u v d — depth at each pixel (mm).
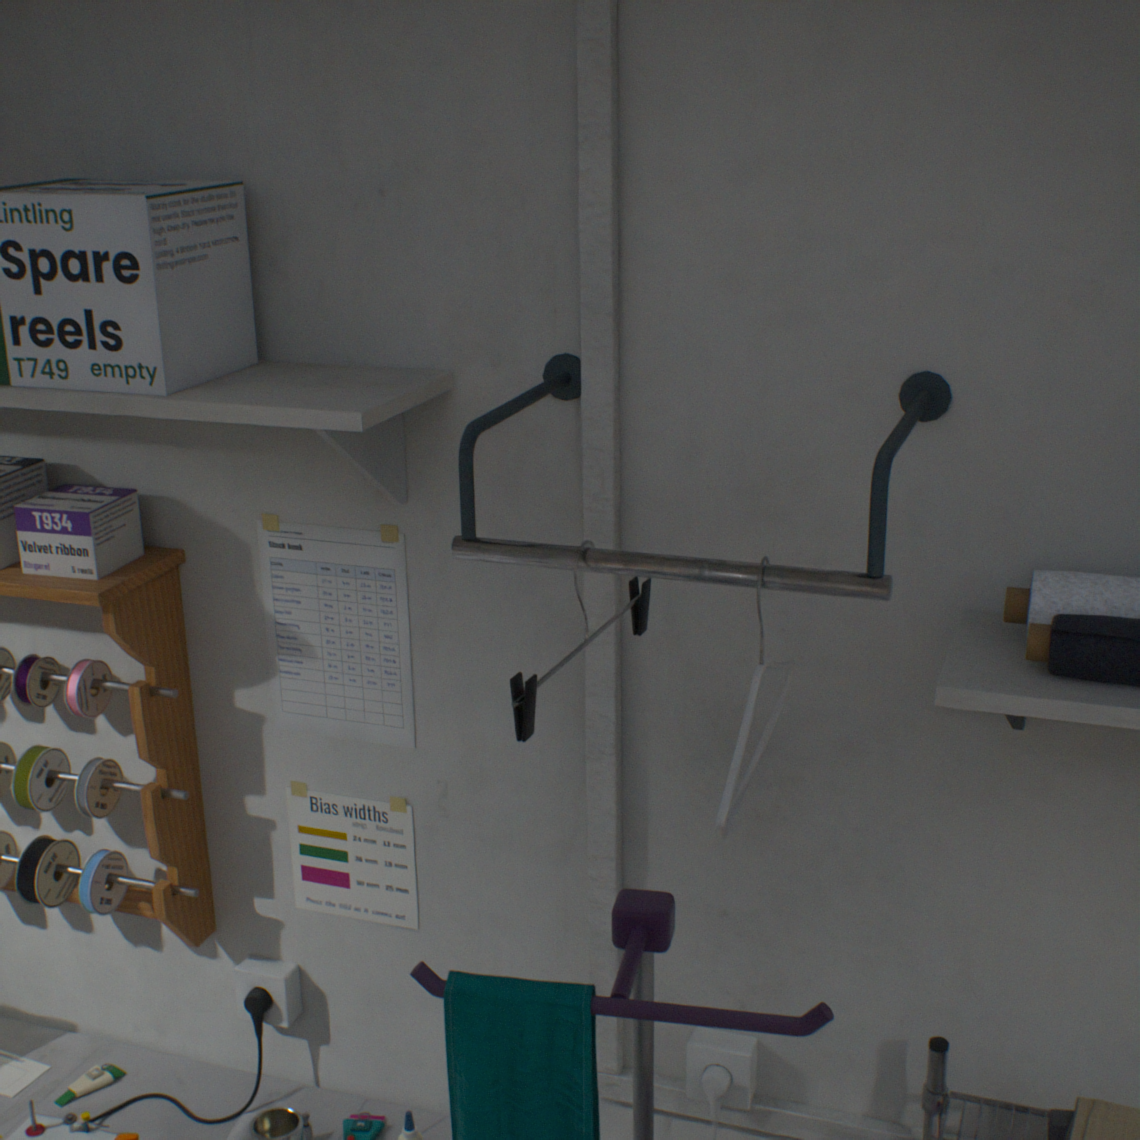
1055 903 1819
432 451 1911
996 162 1587
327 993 2245
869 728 1830
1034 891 1823
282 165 1859
